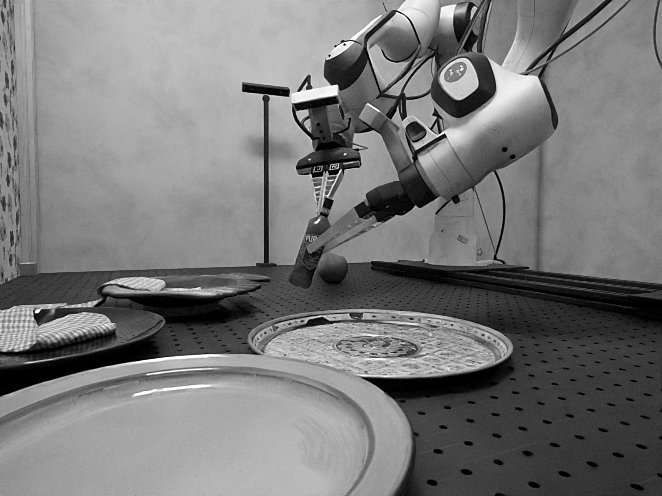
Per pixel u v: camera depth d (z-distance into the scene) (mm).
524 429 306
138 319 559
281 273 1339
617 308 733
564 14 619
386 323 635
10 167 1157
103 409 303
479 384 390
